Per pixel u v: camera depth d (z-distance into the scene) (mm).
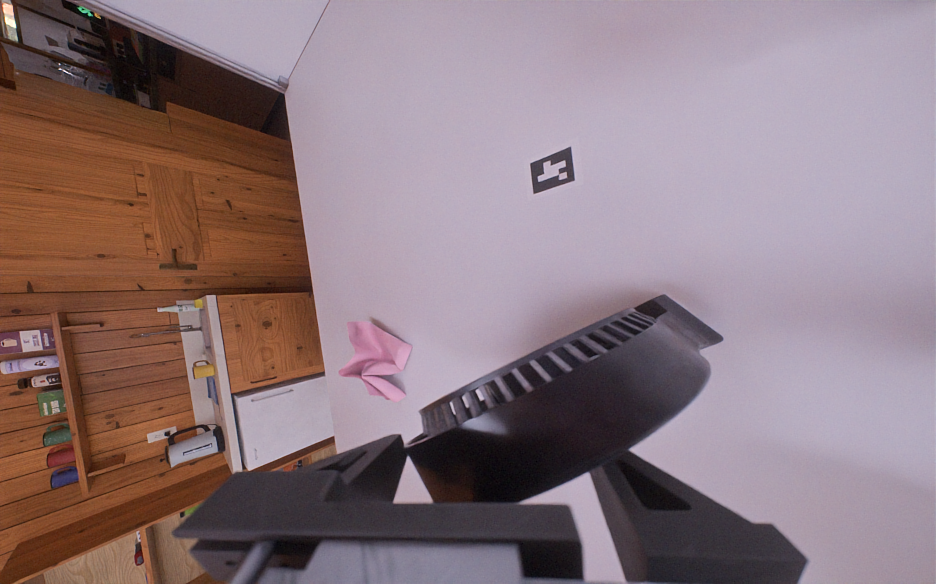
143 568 1500
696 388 92
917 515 147
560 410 83
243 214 1702
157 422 1579
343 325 589
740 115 173
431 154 359
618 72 214
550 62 247
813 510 171
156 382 1587
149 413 1560
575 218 247
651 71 200
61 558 1151
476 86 301
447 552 52
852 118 147
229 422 1384
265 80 626
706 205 188
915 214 138
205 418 1715
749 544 62
